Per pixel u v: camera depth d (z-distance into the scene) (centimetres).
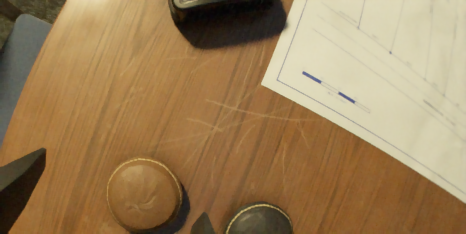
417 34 28.3
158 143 26.2
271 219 24.3
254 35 26.8
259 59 26.9
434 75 28.5
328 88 27.3
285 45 27.0
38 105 25.4
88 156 25.8
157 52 26.2
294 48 27.1
